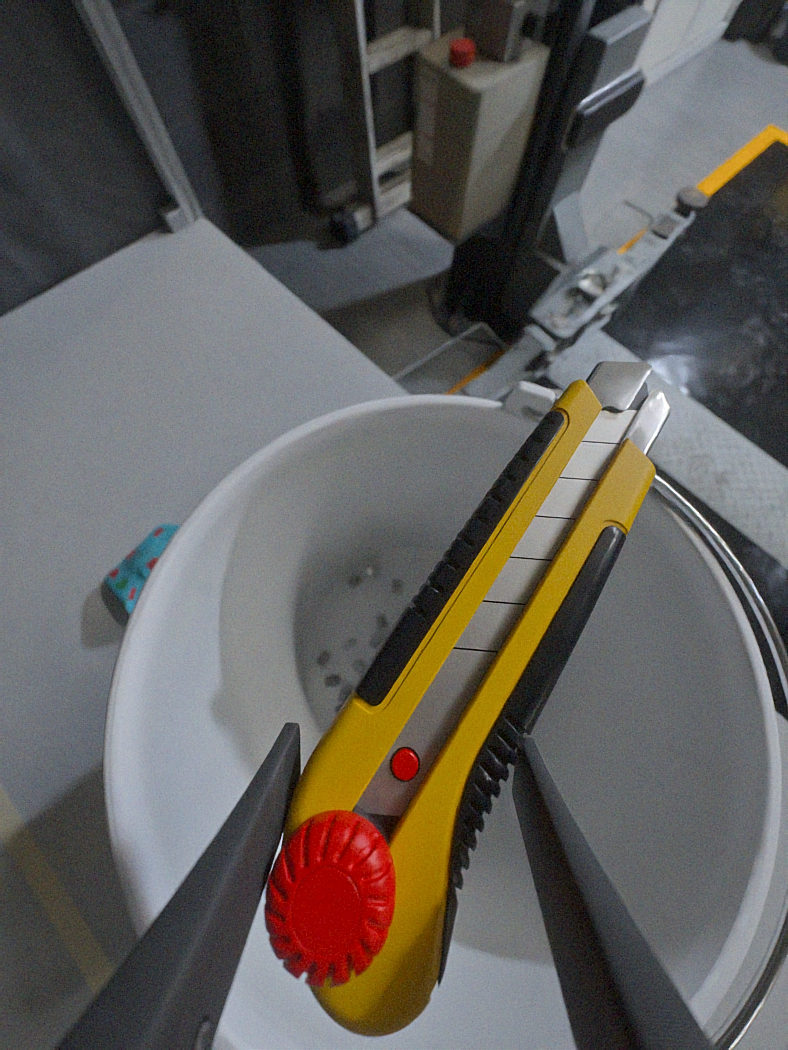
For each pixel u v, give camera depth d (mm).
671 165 1882
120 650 175
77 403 535
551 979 176
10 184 497
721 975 146
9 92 448
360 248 1640
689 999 145
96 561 468
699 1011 142
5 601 450
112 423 527
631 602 258
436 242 1666
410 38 1294
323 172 1655
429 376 1445
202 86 1193
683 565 209
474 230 1077
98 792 394
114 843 152
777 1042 351
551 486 103
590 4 785
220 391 549
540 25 761
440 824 80
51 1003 344
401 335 1502
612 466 104
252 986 154
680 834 192
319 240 1647
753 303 1615
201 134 1273
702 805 189
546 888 70
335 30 1212
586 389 112
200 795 203
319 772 83
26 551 469
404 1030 161
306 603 412
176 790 189
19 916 362
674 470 1348
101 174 554
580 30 815
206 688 236
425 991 72
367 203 1617
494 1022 165
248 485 211
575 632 91
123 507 490
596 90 900
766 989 142
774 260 1699
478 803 81
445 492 330
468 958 196
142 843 158
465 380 1445
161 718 192
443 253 1647
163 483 502
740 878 159
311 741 372
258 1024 144
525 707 86
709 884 167
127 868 150
